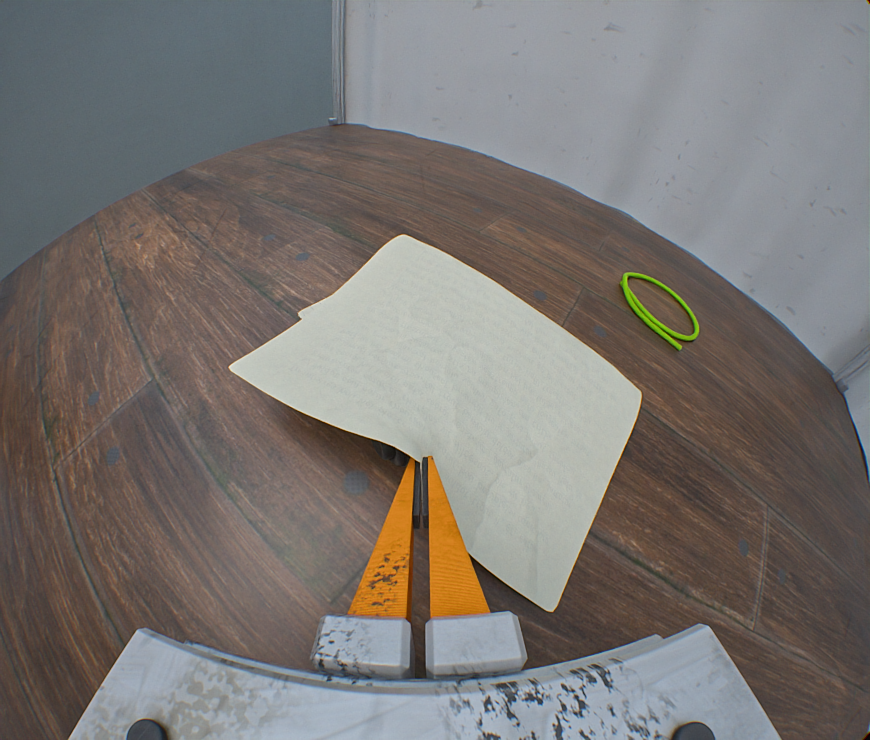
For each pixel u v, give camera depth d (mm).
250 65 1377
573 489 143
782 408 206
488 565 107
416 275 196
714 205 324
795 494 146
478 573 121
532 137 441
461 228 304
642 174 381
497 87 416
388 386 137
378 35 426
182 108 1237
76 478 109
